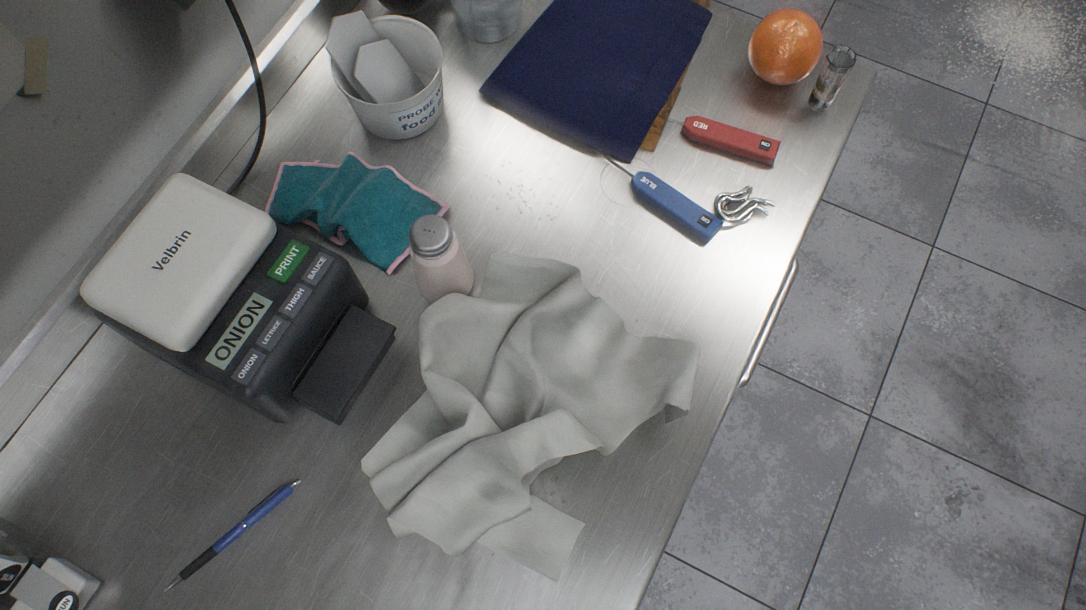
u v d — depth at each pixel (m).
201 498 0.708
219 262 0.650
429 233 0.688
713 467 1.612
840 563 1.537
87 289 0.642
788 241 0.805
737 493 1.591
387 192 0.812
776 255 0.799
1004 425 1.642
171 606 0.672
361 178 0.828
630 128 0.848
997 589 1.517
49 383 0.745
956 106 1.957
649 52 0.886
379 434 0.729
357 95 0.871
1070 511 1.573
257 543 0.692
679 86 0.880
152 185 0.766
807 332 1.726
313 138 0.858
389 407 0.740
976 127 1.933
